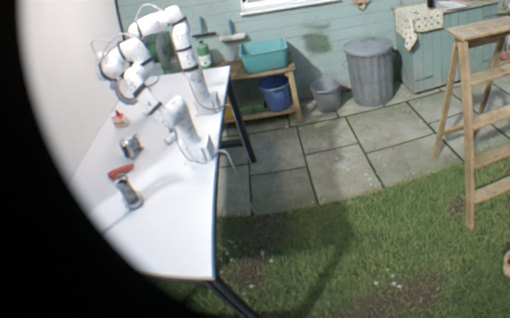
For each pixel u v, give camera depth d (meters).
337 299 1.060
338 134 2.607
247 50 2.871
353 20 3.260
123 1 2.435
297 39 3.106
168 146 1.147
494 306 0.906
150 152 1.078
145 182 0.879
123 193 0.710
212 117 1.430
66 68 0.979
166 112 0.940
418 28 2.975
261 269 1.218
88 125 1.052
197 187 0.922
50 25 0.890
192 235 0.685
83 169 0.818
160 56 2.367
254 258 1.293
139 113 1.394
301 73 3.179
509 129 2.398
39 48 0.769
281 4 2.992
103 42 1.456
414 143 2.409
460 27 1.661
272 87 2.951
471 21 3.188
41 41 0.794
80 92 1.065
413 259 1.297
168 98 1.598
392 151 2.335
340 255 1.373
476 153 2.181
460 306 0.955
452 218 1.576
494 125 2.493
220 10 2.808
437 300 1.010
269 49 2.946
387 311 0.979
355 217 1.679
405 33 3.061
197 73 1.347
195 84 1.429
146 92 0.910
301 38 3.118
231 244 1.347
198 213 0.791
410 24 2.913
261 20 2.958
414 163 2.169
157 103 0.925
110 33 1.576
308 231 1.555
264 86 2.888
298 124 2.775
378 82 2.960
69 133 0.851
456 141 2.366
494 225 1.449
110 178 0.810
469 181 1.504
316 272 1.241
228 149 2.359
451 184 1.869
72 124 0.903
